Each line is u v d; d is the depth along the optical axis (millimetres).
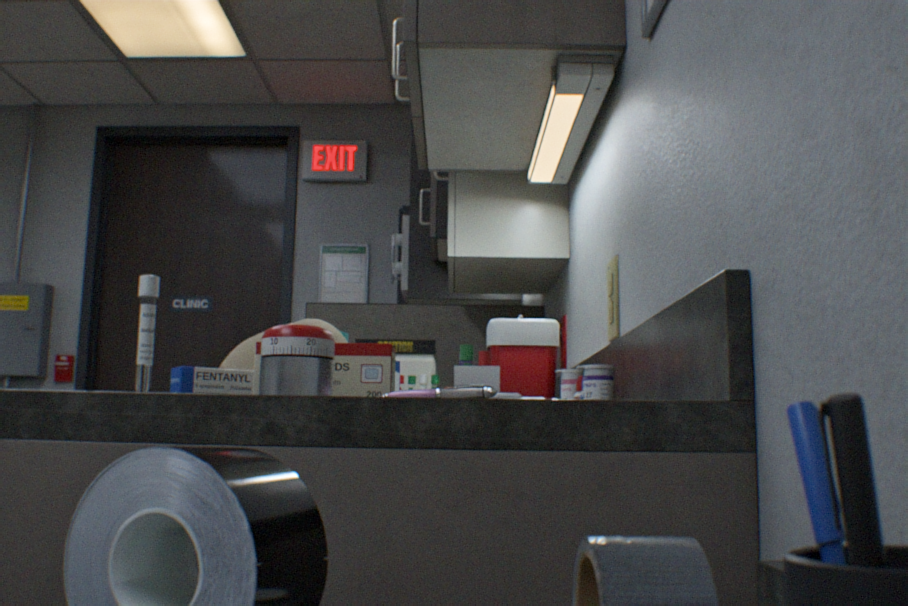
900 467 455
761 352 675
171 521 544
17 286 4436
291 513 522
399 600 664
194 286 4617
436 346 2303
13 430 690
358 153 4585
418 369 1967
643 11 1071
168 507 499
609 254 1357
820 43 564
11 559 673
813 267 576
